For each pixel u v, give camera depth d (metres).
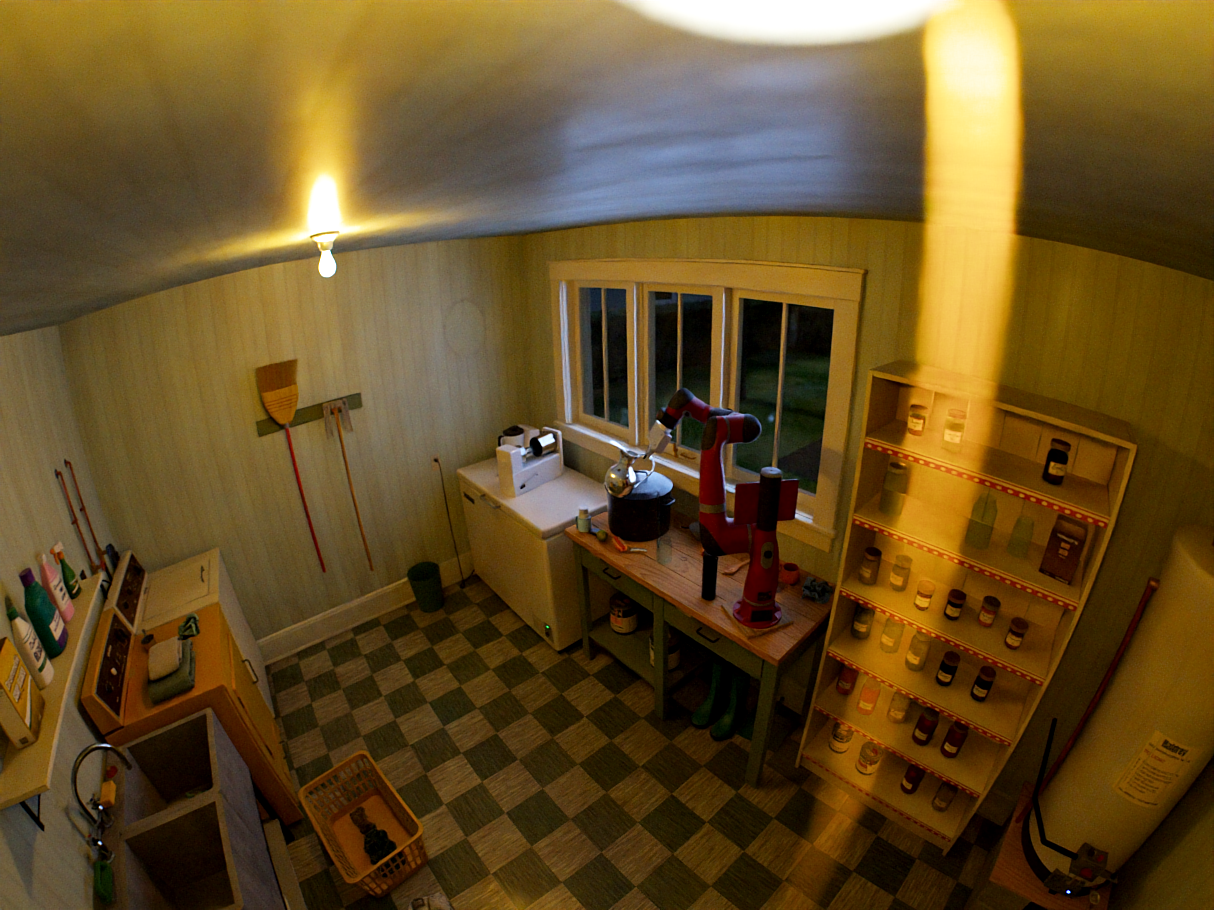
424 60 0.326
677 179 1.129
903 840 1.899
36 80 0.084
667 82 0.449
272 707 2.298
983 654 1.515
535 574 2.974
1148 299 1.083
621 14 0.291
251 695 1.839
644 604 2.480
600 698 2.810
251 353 2.312
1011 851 1.402
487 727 2.563
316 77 0.296
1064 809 1.193
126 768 0.927
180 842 0.960
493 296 3.405
